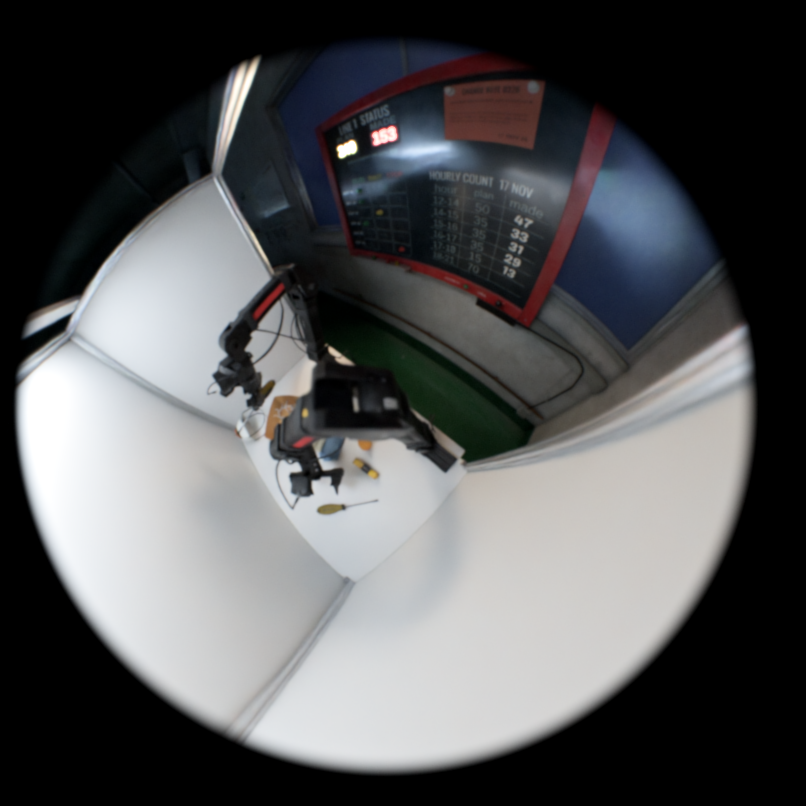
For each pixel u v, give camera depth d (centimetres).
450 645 5.2
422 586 18.3
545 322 58.0
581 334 44.8
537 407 98.2
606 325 32.7
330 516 53.1
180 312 25.7
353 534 50.1
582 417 56.3
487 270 55.5
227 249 26.3
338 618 21.5
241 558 23.2
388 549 47.0
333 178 44.6
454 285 73.3
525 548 10.3
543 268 35.5
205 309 32.8
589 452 10.1
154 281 12.8
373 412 21.1
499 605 6.6
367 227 73.0
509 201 24.3
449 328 115.0
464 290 71.7
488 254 48.9
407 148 20.8
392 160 28.3
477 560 15.1
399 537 48.3
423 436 39.2
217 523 25.6
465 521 27.5
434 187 34.7
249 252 32.6
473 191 28.6
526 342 75.3
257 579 21.4
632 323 20.3
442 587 14.9
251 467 60.0
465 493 40.0
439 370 155.2
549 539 8.5
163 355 26.4
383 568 38.8
